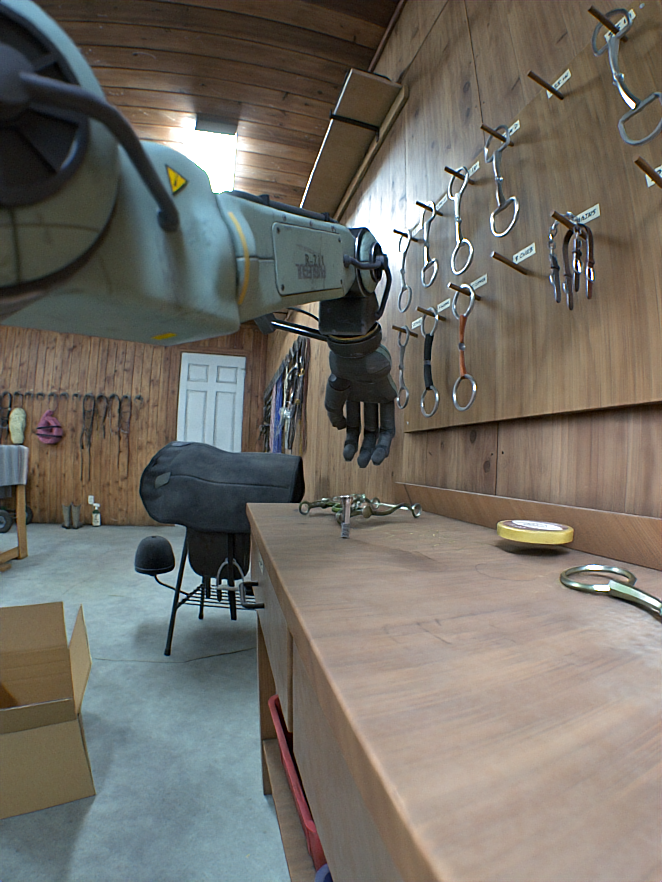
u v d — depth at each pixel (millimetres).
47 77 61
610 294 427
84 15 940
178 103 1531
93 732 1042
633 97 304
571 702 151
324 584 334
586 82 398
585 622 242
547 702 153
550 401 541
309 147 1936
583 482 500
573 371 497
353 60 1330
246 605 553
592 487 485
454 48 744
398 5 1029
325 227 263
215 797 871
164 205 117
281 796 704
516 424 640
